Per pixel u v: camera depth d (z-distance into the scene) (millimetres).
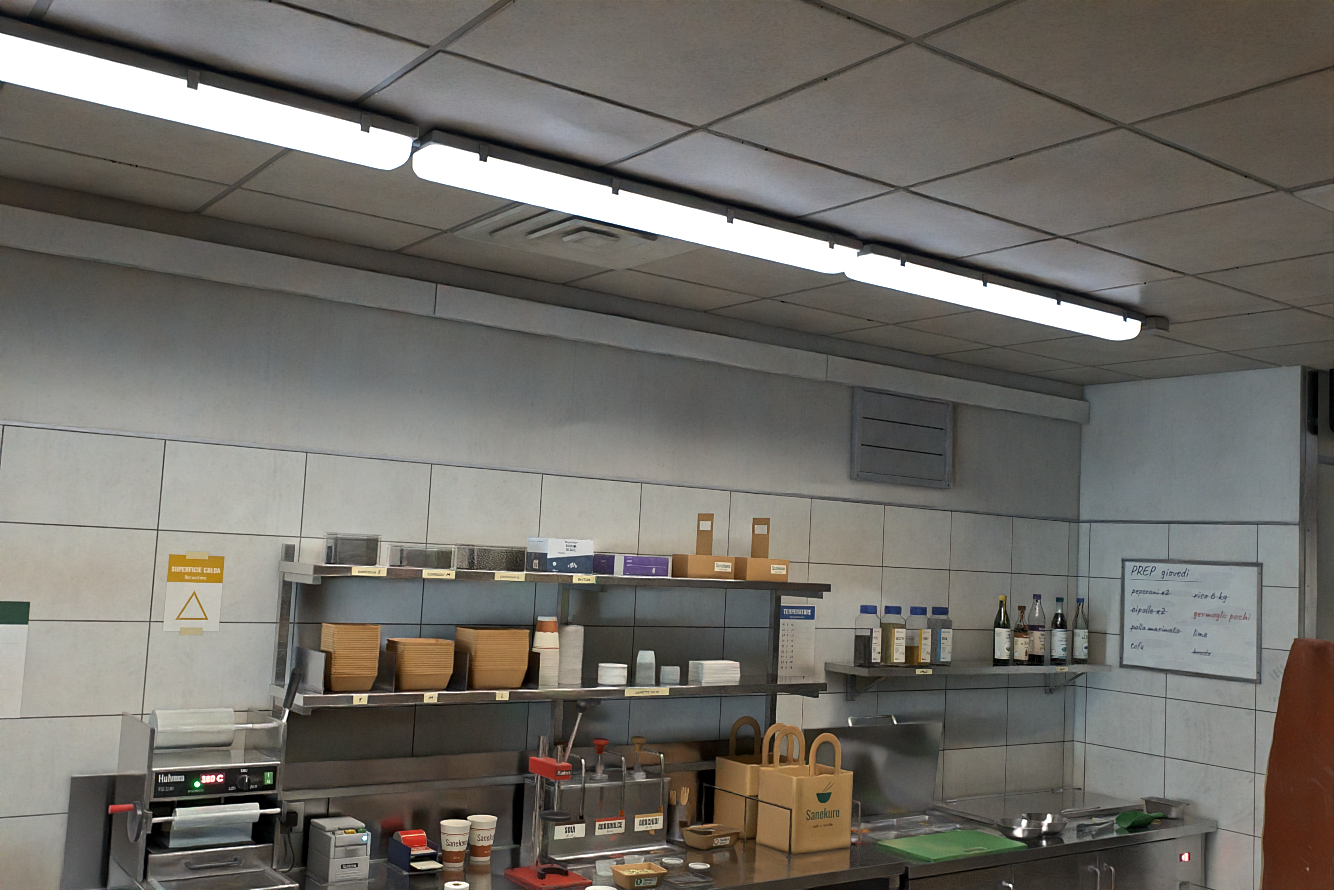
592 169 2926
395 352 3876
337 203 3351
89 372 3360
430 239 3706
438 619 3923
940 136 2594
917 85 2325
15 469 3244
